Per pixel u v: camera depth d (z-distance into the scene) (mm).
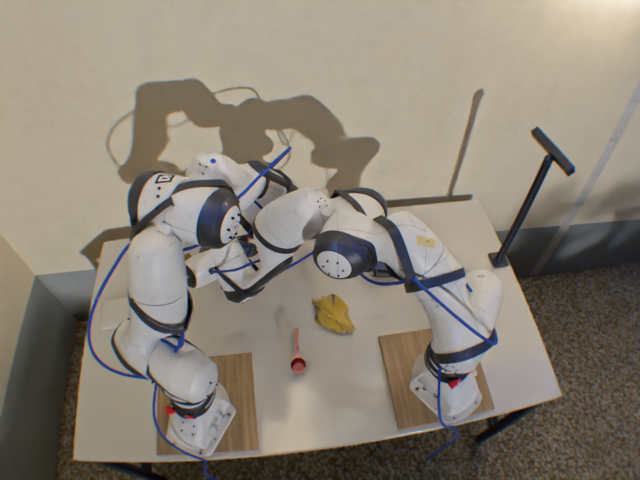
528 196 1123
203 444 981
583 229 1876
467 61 1099
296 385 1130
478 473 1584
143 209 674
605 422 1666
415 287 773
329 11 949
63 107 1039
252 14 931
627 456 1552
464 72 1130
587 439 1626
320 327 1239
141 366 769
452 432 1704
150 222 674
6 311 1408
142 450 1003
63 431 1664
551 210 1721
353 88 1152
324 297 1269
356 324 1244
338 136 1292
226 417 1052
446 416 1049
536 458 1600
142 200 675
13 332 1438
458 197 1591
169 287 666
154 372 758
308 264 1377
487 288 850
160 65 1005
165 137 1204
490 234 1452
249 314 1266
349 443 1033
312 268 1368
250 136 1251
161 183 678
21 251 1520
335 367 1162
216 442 1010
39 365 1597
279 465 1632
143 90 1057
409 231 740
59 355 1790
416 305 1281
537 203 1670
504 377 1129
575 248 2015
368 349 1195
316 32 995
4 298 1404
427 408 1073
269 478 1597
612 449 1581
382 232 761
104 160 1232
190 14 902
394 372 1139
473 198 1604
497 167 1472
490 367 1150
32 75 928
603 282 2161
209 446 1003
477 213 1513
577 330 1982
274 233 840
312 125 1246
